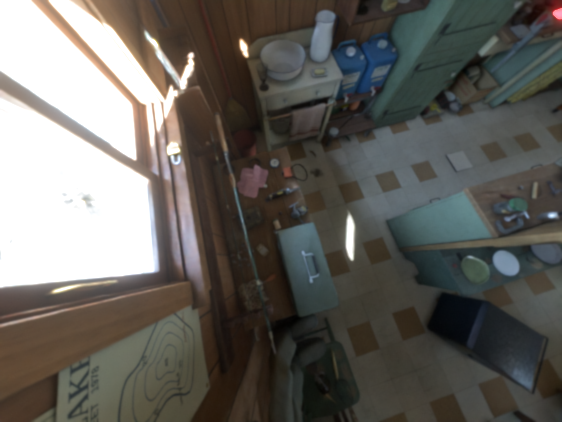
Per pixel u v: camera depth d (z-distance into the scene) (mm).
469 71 2119
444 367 1523
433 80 1693
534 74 1893
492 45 1439
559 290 1682
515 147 2108
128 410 262
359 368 1524
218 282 677
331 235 1839
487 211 1011
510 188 1049
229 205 1076
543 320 1615
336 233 1844
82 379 220
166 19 1100
